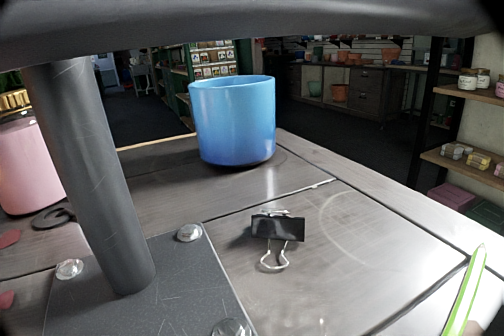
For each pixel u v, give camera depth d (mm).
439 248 174
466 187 1352
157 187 296
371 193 249
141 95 7547
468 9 53
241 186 283
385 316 134
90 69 111
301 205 242
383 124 3094
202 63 2576
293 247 193
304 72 4592
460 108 1260
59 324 135
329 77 4107
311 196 254
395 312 136
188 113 4068
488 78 1005
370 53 3633
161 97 5973
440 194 1258
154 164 359
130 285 152
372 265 169
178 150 402
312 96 4630
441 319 126
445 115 2598
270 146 324
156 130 3861
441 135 2803
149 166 354
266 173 307
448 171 1439
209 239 201
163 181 309
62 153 111
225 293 153
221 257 189
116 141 3529
